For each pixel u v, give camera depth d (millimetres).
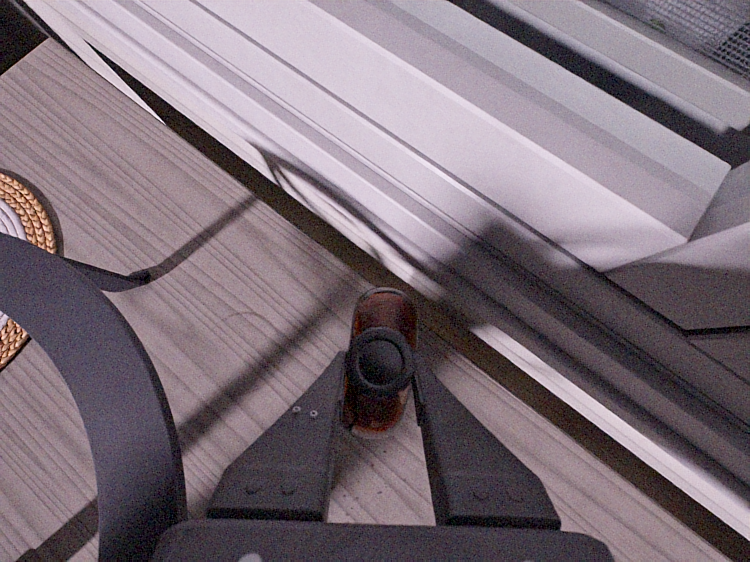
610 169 111
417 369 151
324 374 144
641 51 143
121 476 122
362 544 74
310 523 78
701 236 103
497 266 187
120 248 375
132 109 419
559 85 119
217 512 88
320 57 151
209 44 212
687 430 186
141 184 394
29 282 140
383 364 137
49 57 439
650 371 173
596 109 117
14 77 432
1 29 1240
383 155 181
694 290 118
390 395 136
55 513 313
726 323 121
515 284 185
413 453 324
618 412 216
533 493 94
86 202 389
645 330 154
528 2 156
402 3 129
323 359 345
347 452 324
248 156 392
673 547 304
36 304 138
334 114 180
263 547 72
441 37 125
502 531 78
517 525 90
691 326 134
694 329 139
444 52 123
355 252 436
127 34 274
